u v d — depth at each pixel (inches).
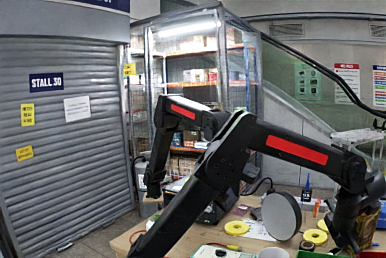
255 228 29.89
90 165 92.38
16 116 65.06
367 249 20.69
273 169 134.17
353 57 169.74
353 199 15.40
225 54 82.94
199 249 24.26
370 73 163.76
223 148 14.33
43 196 73.76
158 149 35.16
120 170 106.17
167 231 16.16
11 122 63.53
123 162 108.04
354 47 167.18
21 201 66.37
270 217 27.56
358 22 159.37
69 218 82.69
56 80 77.46
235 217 33.36
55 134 78.52
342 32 170.13
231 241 27.58
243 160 14.42
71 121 84.39
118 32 91.89
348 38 168.37
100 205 96.20
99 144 96.29
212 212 31.11
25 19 57.32
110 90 100.34
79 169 87.76
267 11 202.67
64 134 81.88
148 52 100.04
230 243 27.18
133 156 119.60
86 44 87.26
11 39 59.92
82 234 86.81
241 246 26.35
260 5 204.72
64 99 80.92
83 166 89.60
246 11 213.32
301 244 23.85
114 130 103.19
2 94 60.23
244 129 14.08
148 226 29.16
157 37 153.02
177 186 35.71
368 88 167.42
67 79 81.66
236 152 14.35
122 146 107.25
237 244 26.84
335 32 173.71
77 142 86.92
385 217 22.87
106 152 99.54
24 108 67.34
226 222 32.19
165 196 34.86
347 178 14.85
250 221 31.80
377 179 15.16
